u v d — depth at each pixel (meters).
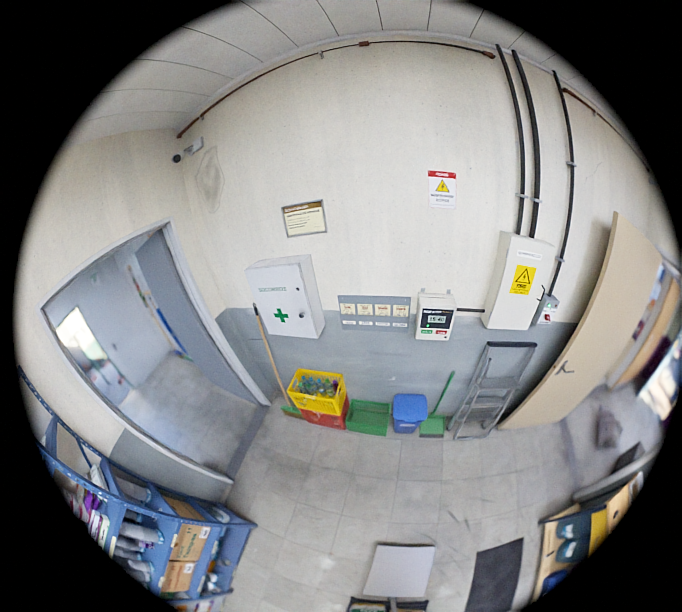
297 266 0.837
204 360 1.717
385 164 0.612
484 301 0.865
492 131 0.371
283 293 0.951
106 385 1.934
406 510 0.967
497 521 0.613
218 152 0.629
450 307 0.822
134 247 1.234
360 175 0.663
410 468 1.277
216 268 1.144
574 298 0.630
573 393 0.800
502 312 0.763
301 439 1.618
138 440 0.487
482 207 0.605
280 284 0.920
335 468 1.362
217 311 1.279
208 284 1.170
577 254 0.495
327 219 0.817
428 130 0.470
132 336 2.021
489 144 0.418
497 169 0.475
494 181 0.514
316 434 1.659
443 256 0.796
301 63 0.295
